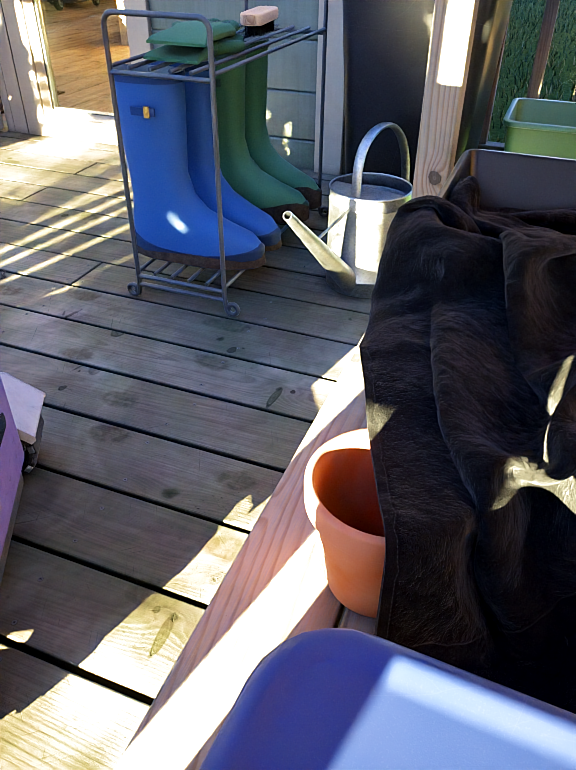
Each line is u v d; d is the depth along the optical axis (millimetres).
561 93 3186
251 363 1213
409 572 384
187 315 1354
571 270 559
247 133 1618
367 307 1388
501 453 412
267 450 1018
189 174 1425
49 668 723
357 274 1390
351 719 274
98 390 1142
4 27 2229
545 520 423
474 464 411
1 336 1283
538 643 415
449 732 270
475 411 461
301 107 2023
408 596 387
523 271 528
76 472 975
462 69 782
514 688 414
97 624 768
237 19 1949
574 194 803
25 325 1317
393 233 631
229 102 1458
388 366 510
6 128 2468
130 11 1077
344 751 263
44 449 1016
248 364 1210
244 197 1565
